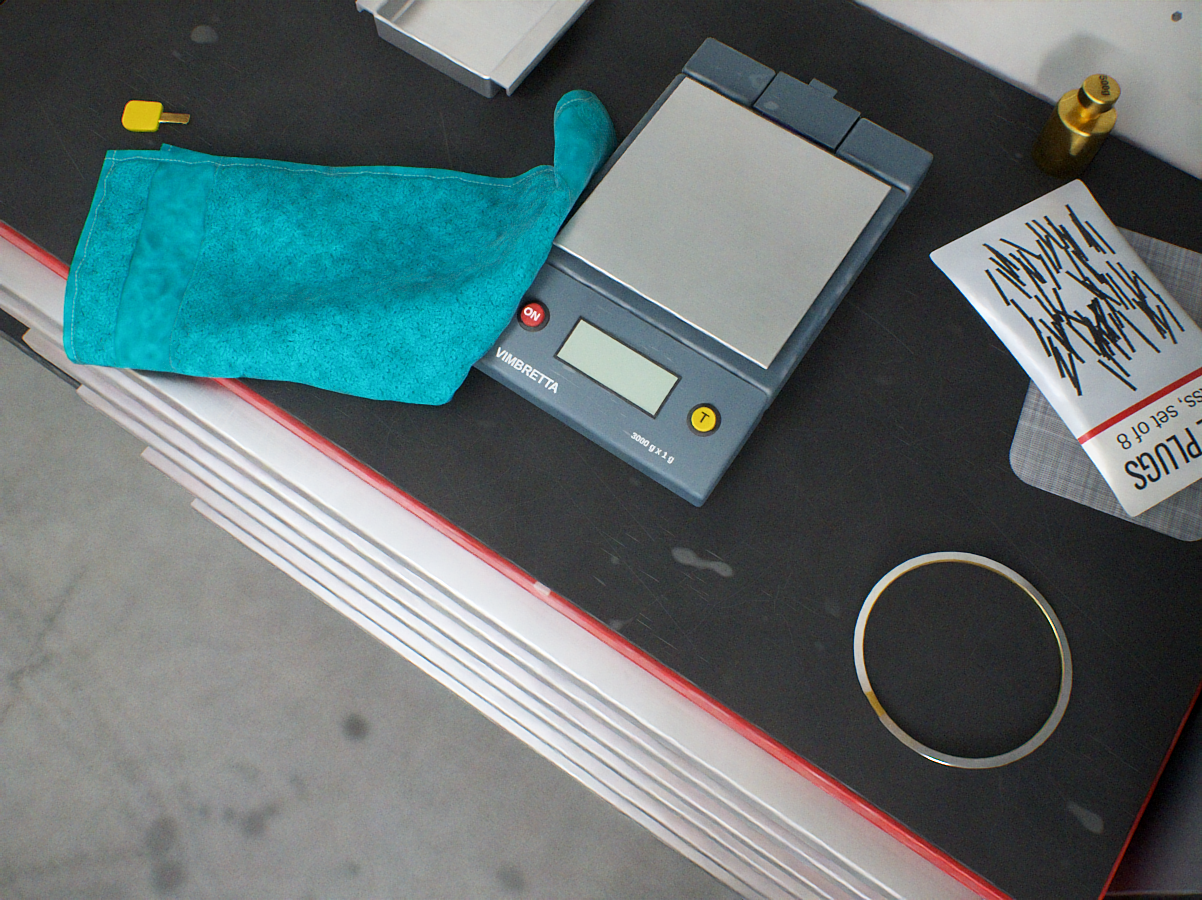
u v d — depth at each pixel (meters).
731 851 0.884
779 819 0.617
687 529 0.647
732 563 0.640
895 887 0.599
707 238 0.669
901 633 0.625
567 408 0.652
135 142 0.746
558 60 0.775
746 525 0.648
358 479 0.685
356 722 1.506
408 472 0.659
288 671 1.531
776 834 0.684
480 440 0.667
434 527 0.672
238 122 0.753
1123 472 0.644
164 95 0.761
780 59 0.777
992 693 0.613
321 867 1.437
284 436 0.695
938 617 0.629
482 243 0.694
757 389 0.641
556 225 0.658
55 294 0.732
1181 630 0.627
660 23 0.788
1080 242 0.698
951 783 0.595
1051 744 0.603
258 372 0.666
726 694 0.612
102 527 1.606
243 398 0.703
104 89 0.762
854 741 0.603
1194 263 0.715
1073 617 0.629
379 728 1.503
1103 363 0.663
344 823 1.457
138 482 1.633
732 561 0.640
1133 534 0.648
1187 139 0.734
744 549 0.643
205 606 1.564
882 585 0.631
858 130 0.710
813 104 0.718
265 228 0.699
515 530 0.646
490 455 0.663
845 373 0.686
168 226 0.712
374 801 1.468
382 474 0.658
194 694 1.518
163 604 1.565
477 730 1.503
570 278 0.668
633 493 0.655
